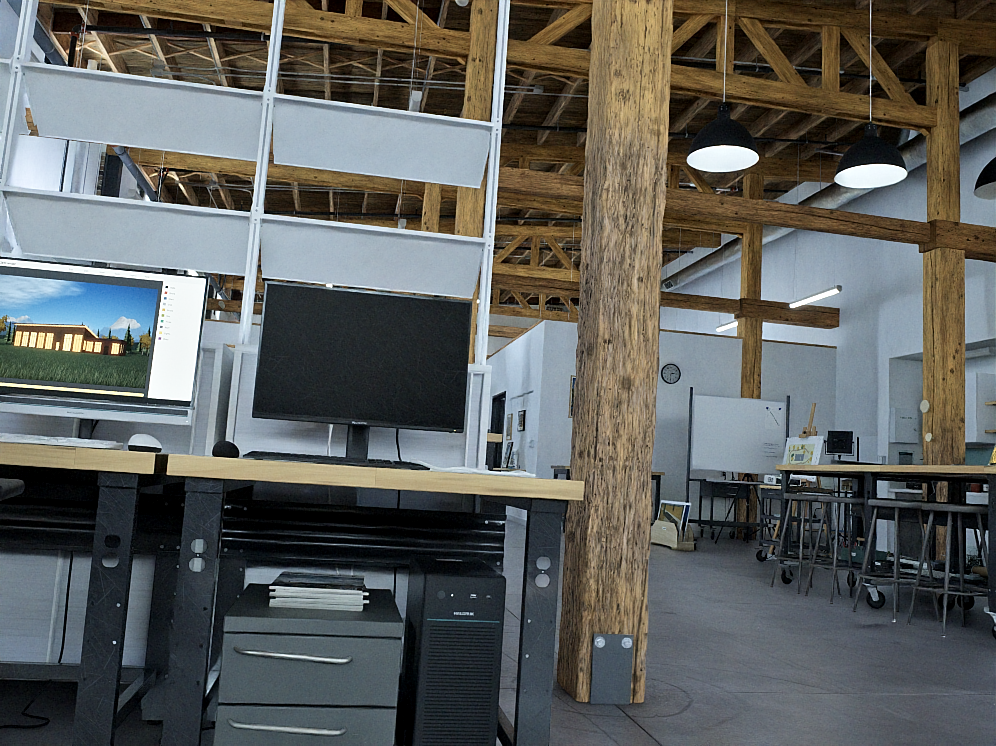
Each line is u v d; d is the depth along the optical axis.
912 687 3.360
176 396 2.267
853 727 2.733
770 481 8.736
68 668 2.288
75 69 2.860
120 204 2.864
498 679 1.902
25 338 2.224
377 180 12.002
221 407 2.627
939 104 8.759
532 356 12.844
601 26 3.266
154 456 1.736
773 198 15.325
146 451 1.879
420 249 3.082
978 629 4.989
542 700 1.860
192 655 1.741
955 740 2.644
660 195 3.085
